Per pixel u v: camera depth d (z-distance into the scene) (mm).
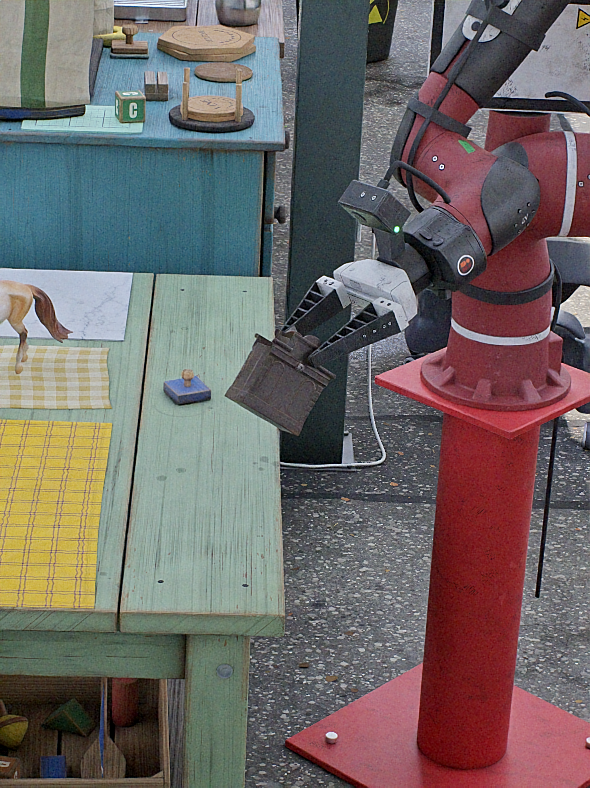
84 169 3072
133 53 3439
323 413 3933
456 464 2862
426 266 2286
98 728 2755
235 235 3121
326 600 3508
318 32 3624
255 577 2240
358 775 3021
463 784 3012
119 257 3132
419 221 2302
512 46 2397
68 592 2191
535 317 2763
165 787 2452
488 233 2310
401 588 3557
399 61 6728
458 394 2783
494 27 2388
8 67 2685
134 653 2247
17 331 2679
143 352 2790
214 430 2576
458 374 2807
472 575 2913
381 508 3827
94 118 3111
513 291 2731
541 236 2652
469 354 2786
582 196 2592
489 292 2729
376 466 3988
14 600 2171
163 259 3134
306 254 3797
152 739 2736
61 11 2664
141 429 2569
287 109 6171
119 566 2249
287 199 5415
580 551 3708
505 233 2322
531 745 3112
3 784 2433
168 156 3067
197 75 3353
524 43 2402
